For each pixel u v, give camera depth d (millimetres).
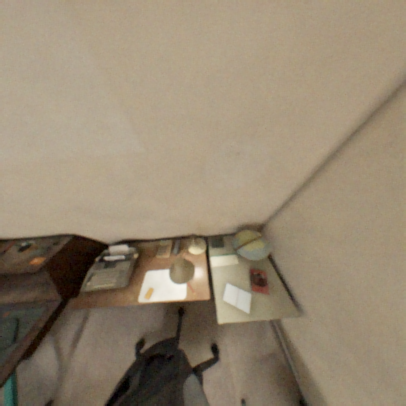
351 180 341
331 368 494
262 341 882
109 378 798
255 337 900
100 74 202
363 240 334
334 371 482
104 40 175
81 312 1096
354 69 218
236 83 223
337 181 377
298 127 300
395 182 265
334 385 491
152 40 177
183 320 1005
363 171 314
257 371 781
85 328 1006
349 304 392
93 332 983
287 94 242
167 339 713
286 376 759
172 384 544
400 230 267
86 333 981
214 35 177
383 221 291
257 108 260
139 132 285
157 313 1053
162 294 684
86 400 739
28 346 543
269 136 315
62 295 686
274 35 181
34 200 474
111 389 764
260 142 328
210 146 328
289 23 173
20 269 612
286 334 804
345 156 347
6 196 443
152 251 921
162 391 532
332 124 299
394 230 276
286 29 177
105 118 256
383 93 252
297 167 417
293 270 643
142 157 343
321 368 546
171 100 238
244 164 390
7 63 186
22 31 164
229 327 952
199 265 807
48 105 232
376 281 319
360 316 366
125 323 1014
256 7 161
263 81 224
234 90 232
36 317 625
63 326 1026
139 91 224
